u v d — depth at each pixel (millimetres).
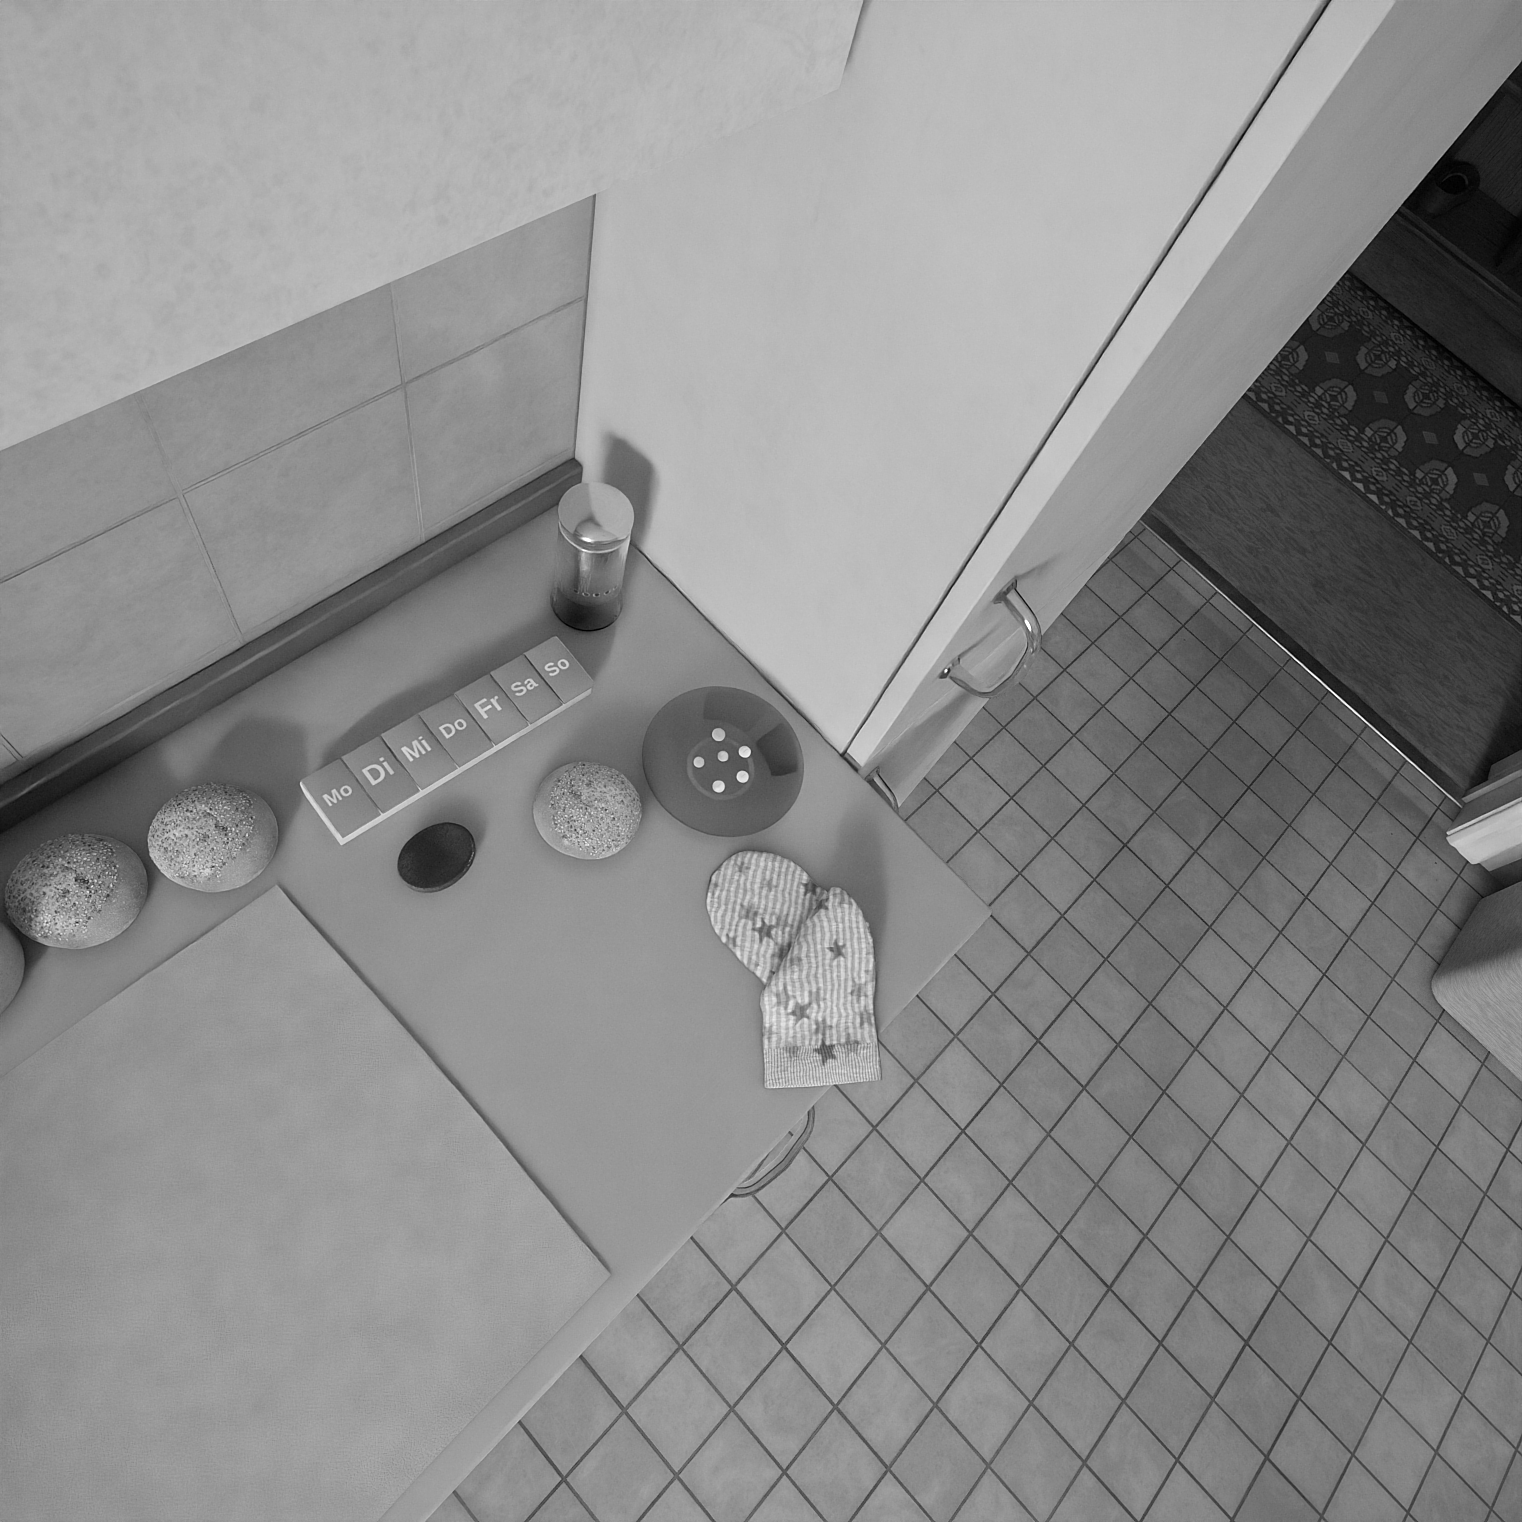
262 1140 627
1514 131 2872
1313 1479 1485
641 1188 662
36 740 651
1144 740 1987
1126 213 425
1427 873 1995
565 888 735
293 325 561
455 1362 600
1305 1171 1683
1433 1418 1558
